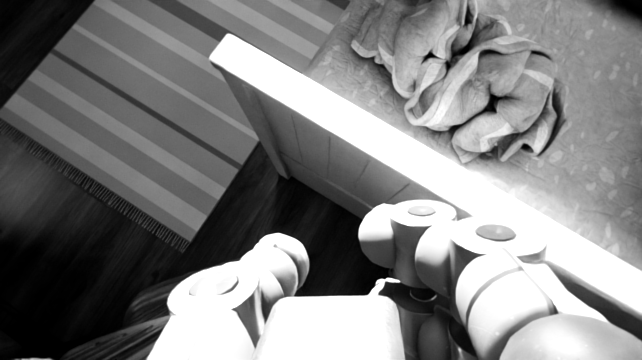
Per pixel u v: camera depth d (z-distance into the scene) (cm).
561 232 45.1
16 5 135.3
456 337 9.5
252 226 119.6
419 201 11.6
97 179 121.2
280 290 11.2
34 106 126.3
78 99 127.2
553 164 71.1
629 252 67.7
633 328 56.0
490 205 45.6
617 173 71.0
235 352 7.9
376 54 70.5
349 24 76.9
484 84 61.3
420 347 10.6
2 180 121.0
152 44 132.4
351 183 77.4
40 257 115.9
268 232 119.2
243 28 134.7
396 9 65.7
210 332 8.1
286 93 48.3
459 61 61.7
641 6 74.7
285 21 135.7
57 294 113.6
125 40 132.5
